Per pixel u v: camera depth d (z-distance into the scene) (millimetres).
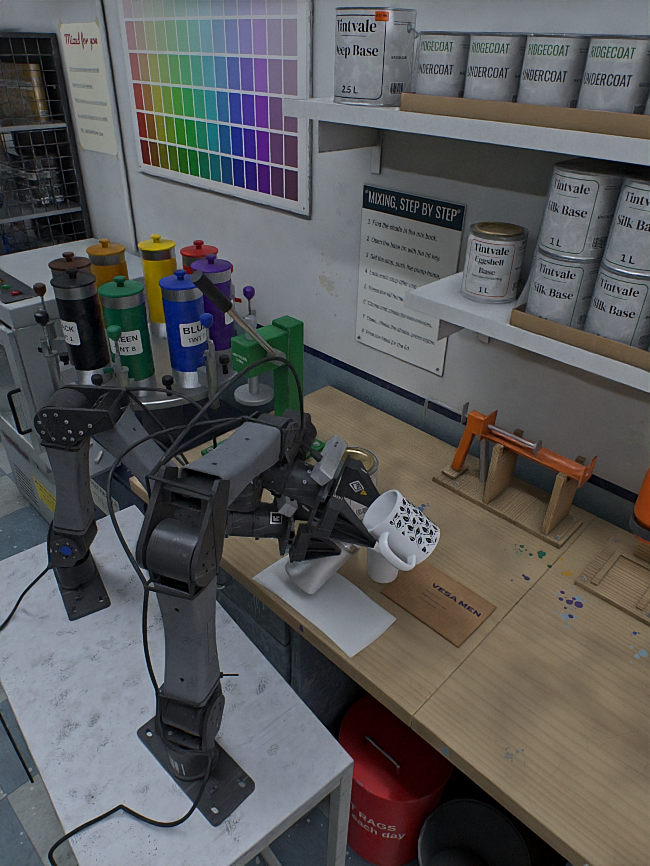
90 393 955
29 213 2405
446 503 1375
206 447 1539
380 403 1737
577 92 904
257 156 1688
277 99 1556
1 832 1579
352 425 1645
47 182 2470
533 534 1288
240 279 1982
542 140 910
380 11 1073
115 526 728
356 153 1461
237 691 960
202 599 702
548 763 876
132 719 915
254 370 1341
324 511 907
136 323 1500
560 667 1015
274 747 885
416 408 1645
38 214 2410
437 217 1365
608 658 1032
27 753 1760
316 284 1736
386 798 1331
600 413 1273
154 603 1106
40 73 2282
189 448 1883
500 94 959
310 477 922
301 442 885
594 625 1091
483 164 1245
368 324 1645
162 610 722
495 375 1423
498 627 1083
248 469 759
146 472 958
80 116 2303
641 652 1043
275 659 1292
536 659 1028
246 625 1333
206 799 811
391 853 1493
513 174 1209
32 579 1146
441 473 1447
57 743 880
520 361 1362
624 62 816
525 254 1256
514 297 1184
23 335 1904
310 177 1588
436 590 1148
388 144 1387
